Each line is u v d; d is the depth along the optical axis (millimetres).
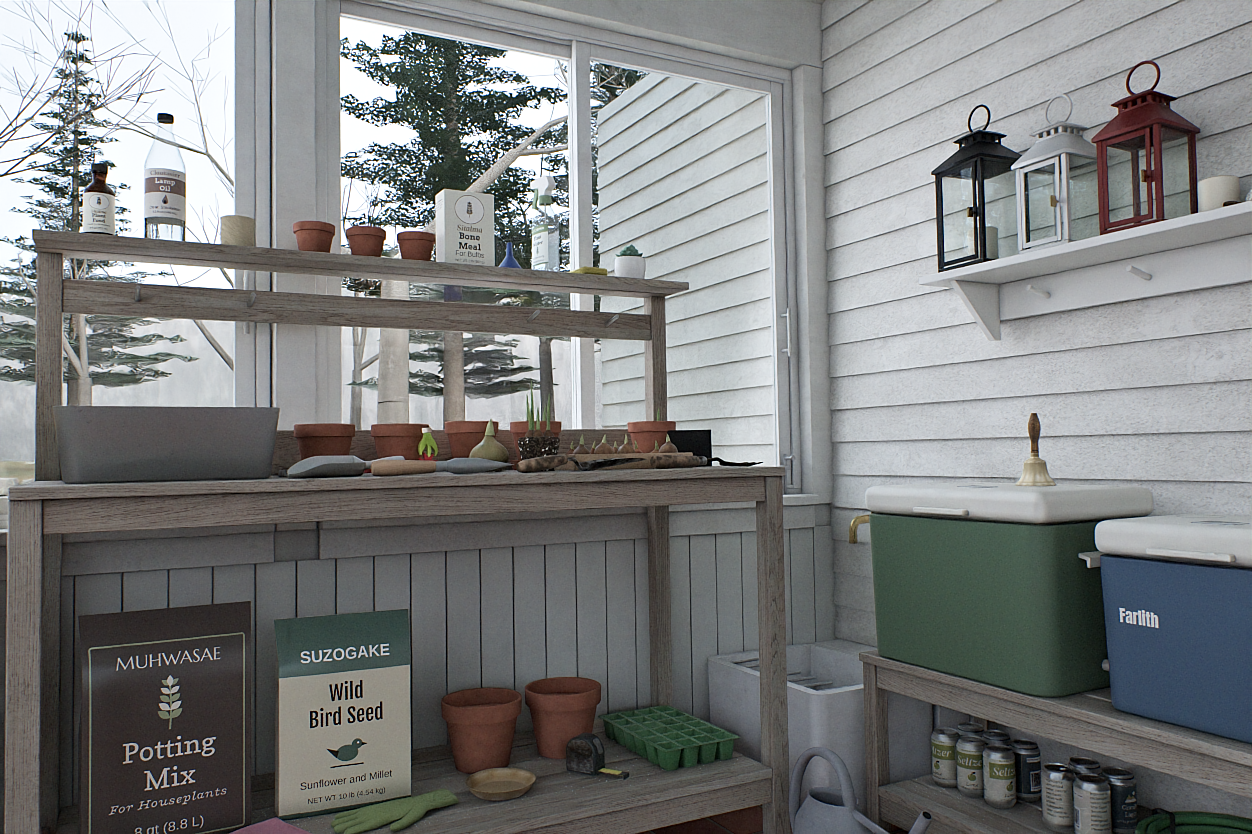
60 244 1851
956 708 1991
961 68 2510
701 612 2712
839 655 2706
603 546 2575
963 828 1965
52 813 1880
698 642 2703
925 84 2623
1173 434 2002
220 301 2071
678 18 2757
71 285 1940
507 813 1849
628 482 1954
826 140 2986
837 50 2935
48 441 1904
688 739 2149
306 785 1841
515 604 2449
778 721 2098
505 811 1859
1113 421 2115
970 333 2479
